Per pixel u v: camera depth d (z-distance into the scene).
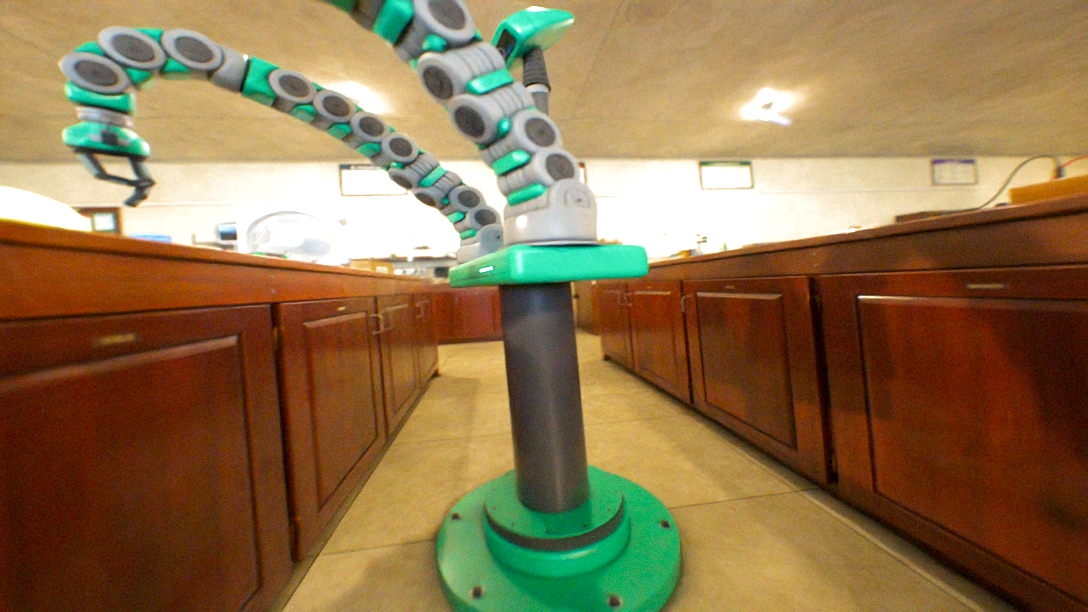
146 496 0.434
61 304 0.369
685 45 2.677
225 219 4.398
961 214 0.601
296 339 0.789
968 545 0.634
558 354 0.797
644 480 1.093
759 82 3.245
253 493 0.623
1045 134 4.963
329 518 0.863
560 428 0.791
